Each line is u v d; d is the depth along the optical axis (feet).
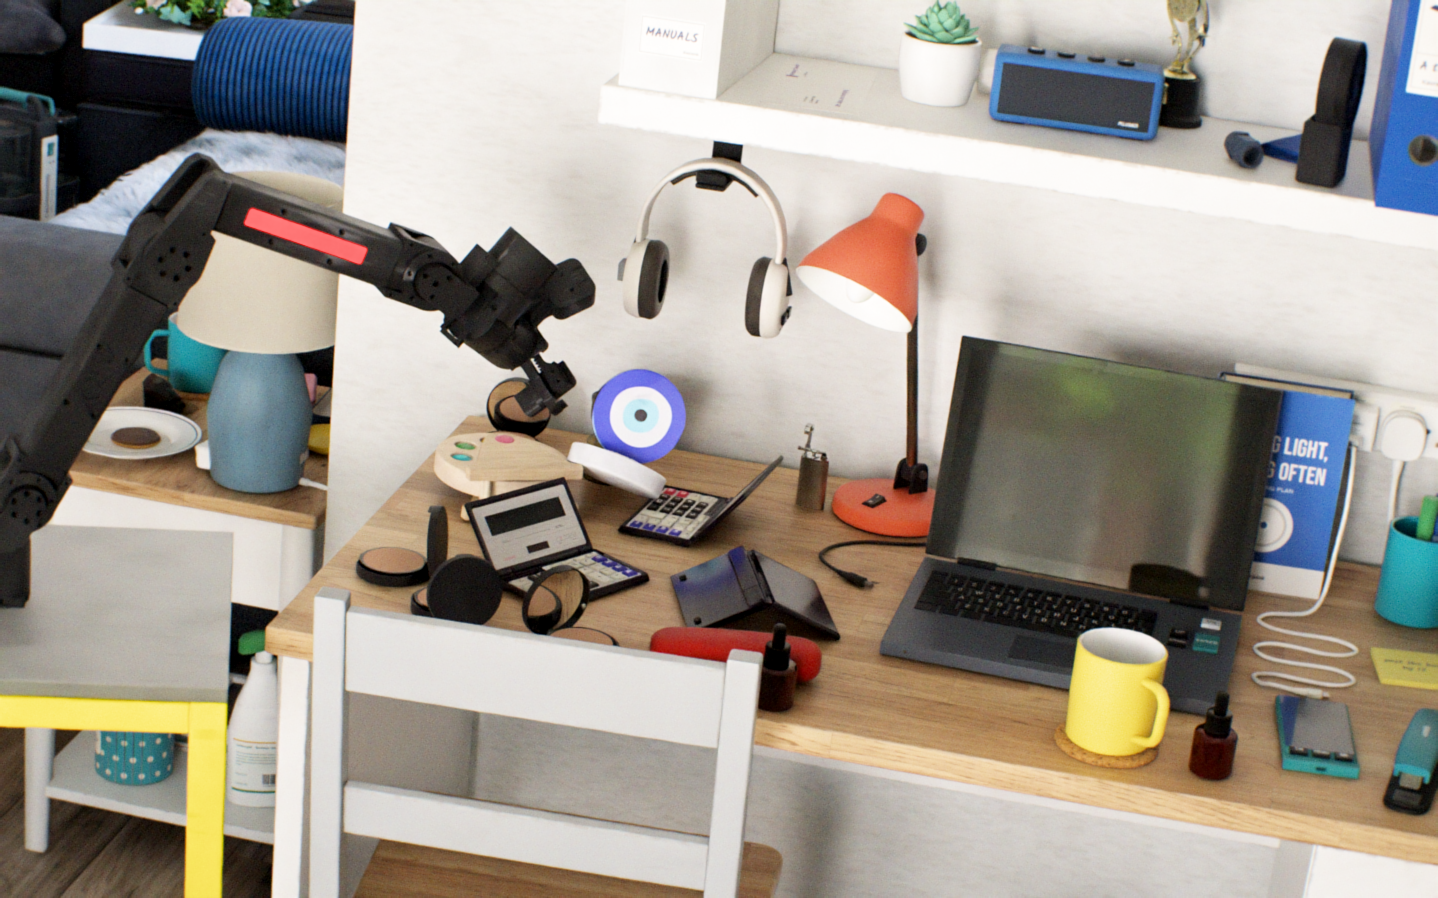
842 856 10.949
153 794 11.969
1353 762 8.405
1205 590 9.373
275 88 17.987
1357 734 8.674
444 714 10.507
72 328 13.135
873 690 8.653
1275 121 9.684
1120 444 9.405
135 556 9.022
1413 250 9.720
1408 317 9.799
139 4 20.498
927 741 8.351
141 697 8.166
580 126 10.237
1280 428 9.517
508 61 10.217
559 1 10.104
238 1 20.298
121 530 9.210
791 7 9.928
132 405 12.148
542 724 11.048
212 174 8.313
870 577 9.499
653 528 9.648
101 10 21.349
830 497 10.167
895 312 9.608
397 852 9.360
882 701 8.584
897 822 10.851
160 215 8.448
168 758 12.088
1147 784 8.214
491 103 10.282
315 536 11.334
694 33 9.151
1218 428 9.331
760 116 9.162
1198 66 9.683
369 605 8.881
